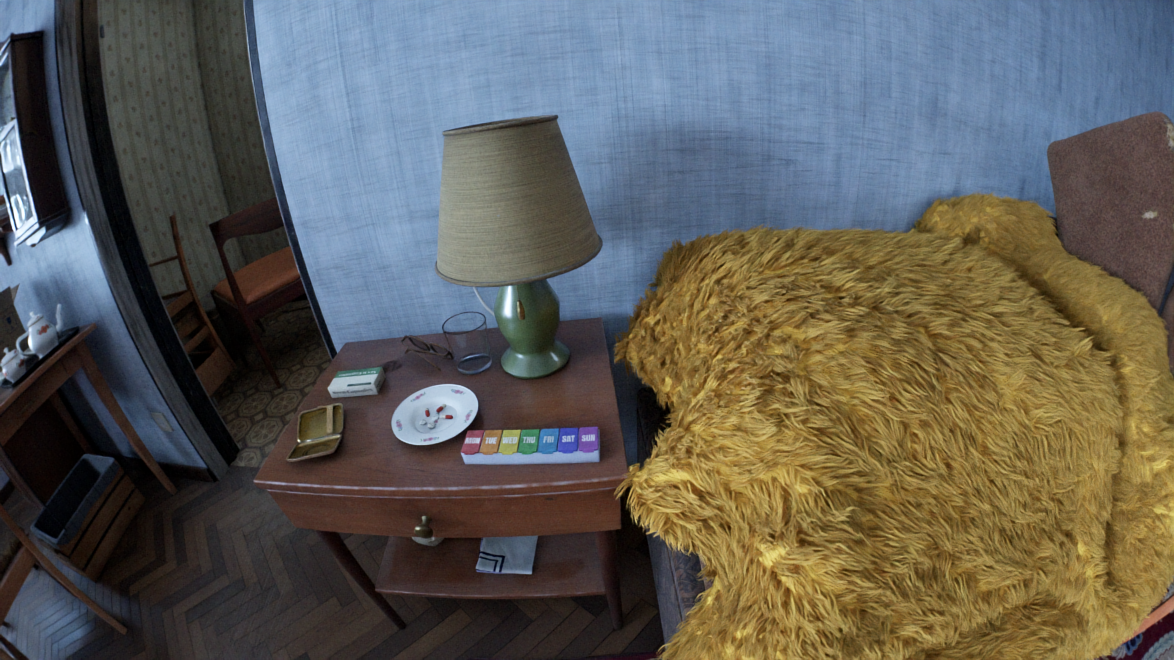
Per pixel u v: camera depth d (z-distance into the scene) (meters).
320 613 0.826
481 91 0.704
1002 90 0.667
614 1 0.633
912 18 0.613
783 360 0.399
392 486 0.519
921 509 0.311
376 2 0.597
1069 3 0.477
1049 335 0.331
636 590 0.904
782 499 0.339
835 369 0.371
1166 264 0.314
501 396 0.678
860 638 0.292
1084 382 0.291
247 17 0.559
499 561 0.792
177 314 1.450
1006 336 0.352
